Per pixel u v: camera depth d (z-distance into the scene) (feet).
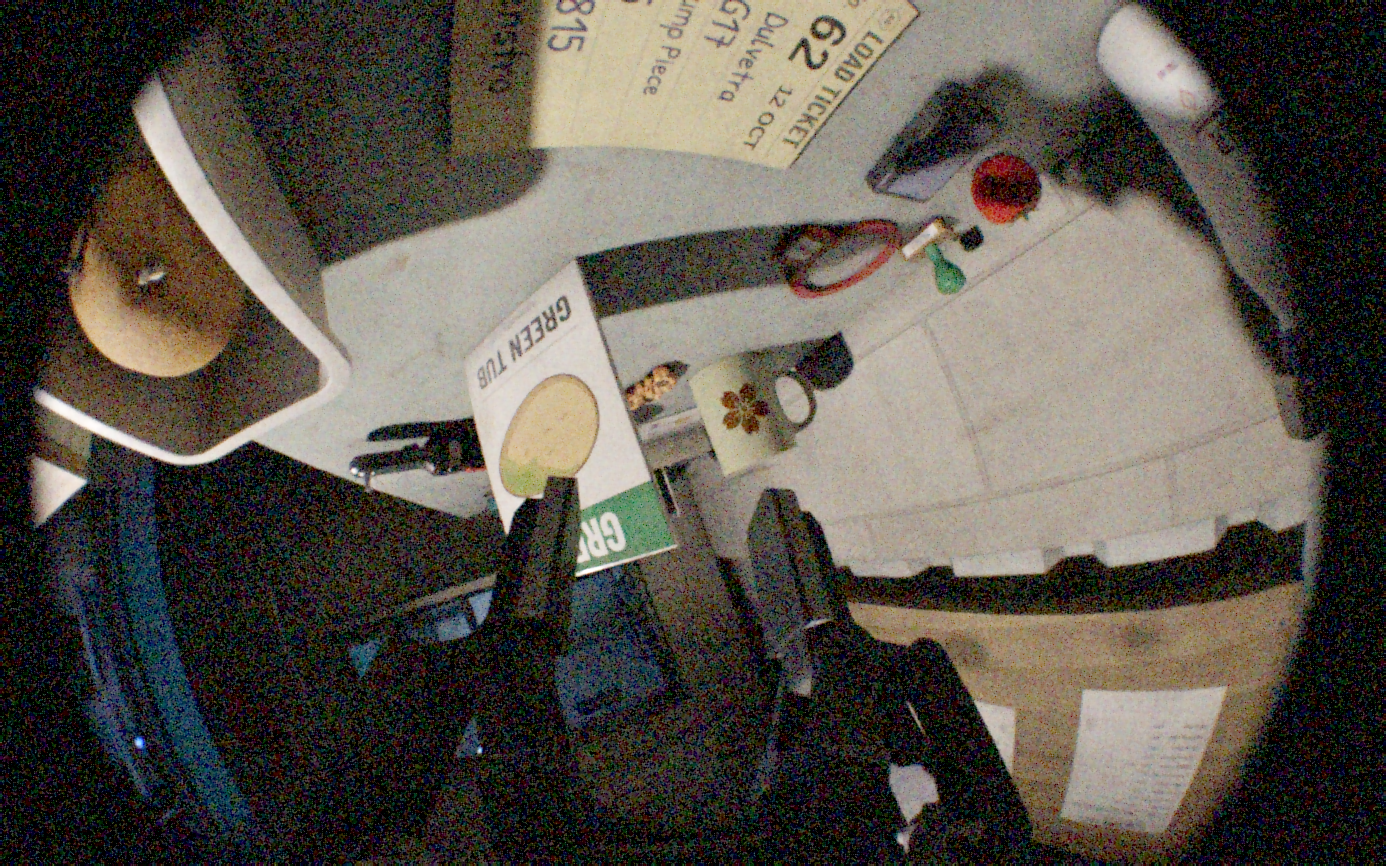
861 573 2.184
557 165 0.362
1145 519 0.513
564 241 0.508
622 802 2.874
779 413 1.375
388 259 0.363
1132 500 0.561
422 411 0.808
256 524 2.186
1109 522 0.648
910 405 1.370
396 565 2.876
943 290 0.784
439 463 0.926
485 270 0.489
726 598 3.823
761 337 1.278
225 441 0.232
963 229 0.812
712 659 3.619
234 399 0.240
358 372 0.536
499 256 0.476
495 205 0.381
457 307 0.537
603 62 0.232
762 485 2.649
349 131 0.172
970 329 1.016
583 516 0.564
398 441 0.889
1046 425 0.839
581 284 0.549
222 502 2.109
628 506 0.528
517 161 0.330
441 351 0.628
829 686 0.176
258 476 2.410
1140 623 0.480
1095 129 0.267
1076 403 0.717
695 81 0.285
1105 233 0.440
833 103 0.342
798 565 0.242
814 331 1.409
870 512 1.751
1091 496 0.711
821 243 0.724
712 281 0.797
